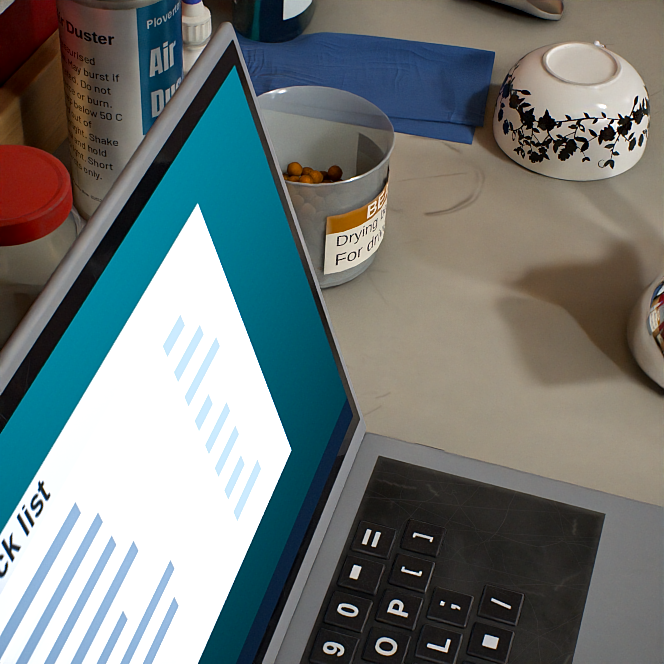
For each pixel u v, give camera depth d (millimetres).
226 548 592
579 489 712
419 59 983
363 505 699
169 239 550
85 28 766
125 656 521
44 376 475
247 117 609
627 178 912
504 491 709
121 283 519
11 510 459
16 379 462
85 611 497
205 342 576
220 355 587
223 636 589
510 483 713
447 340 804
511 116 907
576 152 894
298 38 999
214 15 1021
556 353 800
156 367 541
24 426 465
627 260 857
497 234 869
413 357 793
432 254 853
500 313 821
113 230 514
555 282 841
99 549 505
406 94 961
